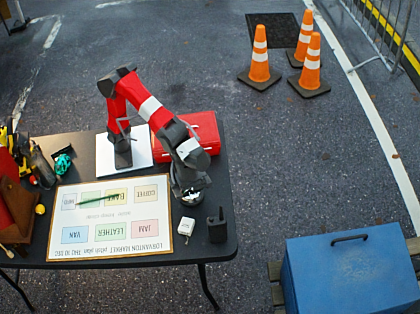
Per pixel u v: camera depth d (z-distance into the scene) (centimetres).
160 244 114.0
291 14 346.5
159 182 129.7
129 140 141.8
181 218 120.5
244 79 278.4
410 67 281.2
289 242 116.0
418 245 136.1
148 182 130.0
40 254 113.3
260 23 336.7
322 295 103.3
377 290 102.0
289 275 111.7
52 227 119.5
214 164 134.3
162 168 134.6
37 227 120.4
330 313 99.3
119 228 118.4
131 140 143.1
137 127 147.6
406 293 99.7
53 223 120.5
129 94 101.3
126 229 118.0
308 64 254.7
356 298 101.3
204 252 112.1
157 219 120.0
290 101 262.5
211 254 111.5
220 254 111.3
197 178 111.4
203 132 133.5
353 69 278.2
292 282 109.8
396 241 112.2
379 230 115.7
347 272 107.3
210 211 121.6
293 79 275.6
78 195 127.9
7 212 108.9
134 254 112.1
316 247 114.0
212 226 105.6
